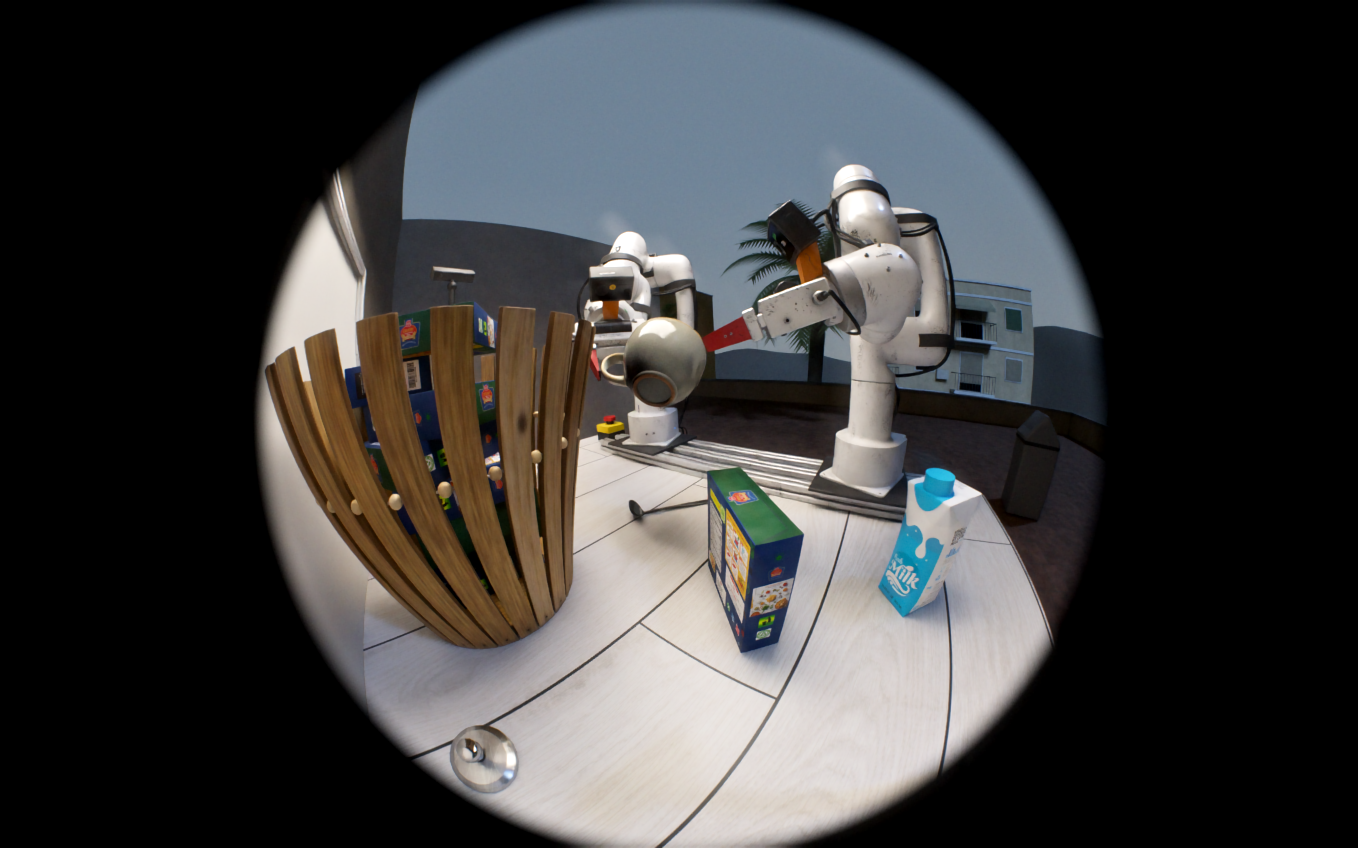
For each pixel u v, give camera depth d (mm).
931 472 176
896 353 334
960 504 145
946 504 150
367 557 91
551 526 205
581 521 416
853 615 202
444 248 1666
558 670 163
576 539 367
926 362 315
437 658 132
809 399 6422
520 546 171
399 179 688
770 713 126
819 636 189
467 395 115
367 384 71
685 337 297
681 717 130
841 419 4686
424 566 113
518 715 111
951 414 4222
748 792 66
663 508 446
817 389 6239
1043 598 390
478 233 1897
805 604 232
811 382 6288
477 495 133
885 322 230
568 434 214
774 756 90
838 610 214
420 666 114
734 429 4360
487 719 97
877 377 356
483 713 101
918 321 305
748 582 169
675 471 617
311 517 96
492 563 151
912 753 52
